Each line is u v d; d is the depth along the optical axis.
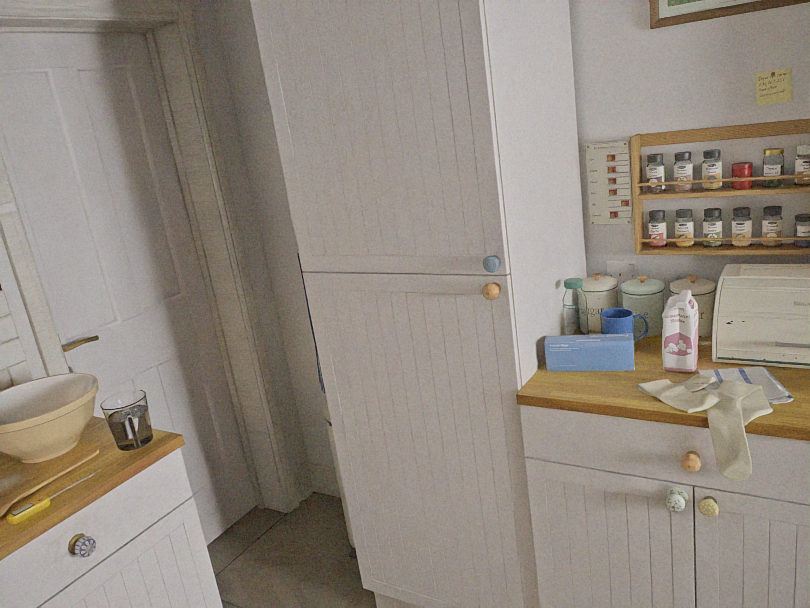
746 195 1.653
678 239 1.771
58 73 2.095
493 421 1.639
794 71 1.582
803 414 1.295
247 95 2.461
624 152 1.831
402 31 1.434
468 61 1.379
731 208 1.748
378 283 1.685
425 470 1.807
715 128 1.693
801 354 1.452
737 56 1.632
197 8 2.350
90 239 2.220
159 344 2.450
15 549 1.273
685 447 1.394
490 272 1.477
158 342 2.446
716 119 1.699
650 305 1.740
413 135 1.500
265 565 2.522
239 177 2.545
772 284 1.540
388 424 1.823
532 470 1.613
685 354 1.520
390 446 1.846
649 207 1.854
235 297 2.561
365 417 1.860
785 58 1.583
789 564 1.360
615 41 1.762
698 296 1.676
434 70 1.425
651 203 1.848
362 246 1.674
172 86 2.377
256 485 2.856
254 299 2.605
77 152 2.157
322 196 1.689
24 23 1.912
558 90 1.727
